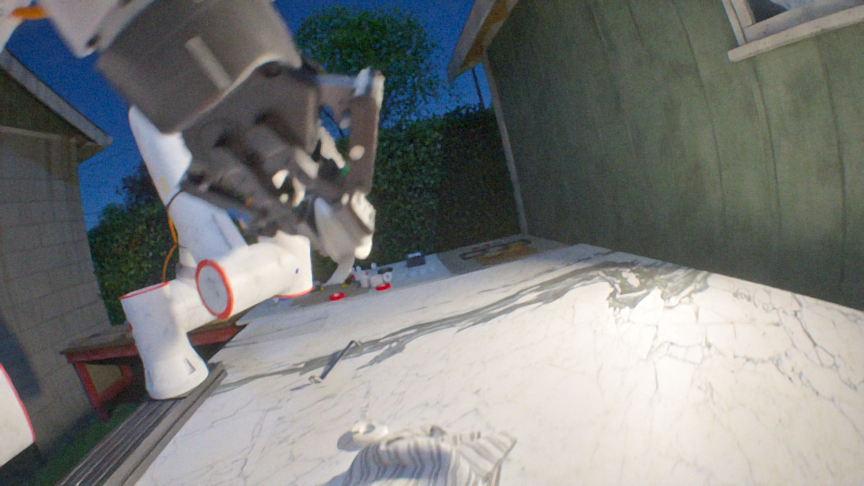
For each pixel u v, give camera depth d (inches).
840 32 8.30
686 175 34.34
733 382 11.11
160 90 3.41
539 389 17.11
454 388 19.51
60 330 66.02
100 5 2.15
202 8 3.07
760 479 5.78
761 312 14.92
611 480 9.46
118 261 90.63
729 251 29.28
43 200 65.93
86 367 69.80
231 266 14.53
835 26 8.27
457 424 15.92
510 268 44.37
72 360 64.39
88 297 83.15
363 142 5.69
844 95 10.42
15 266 51.31
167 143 15.60
